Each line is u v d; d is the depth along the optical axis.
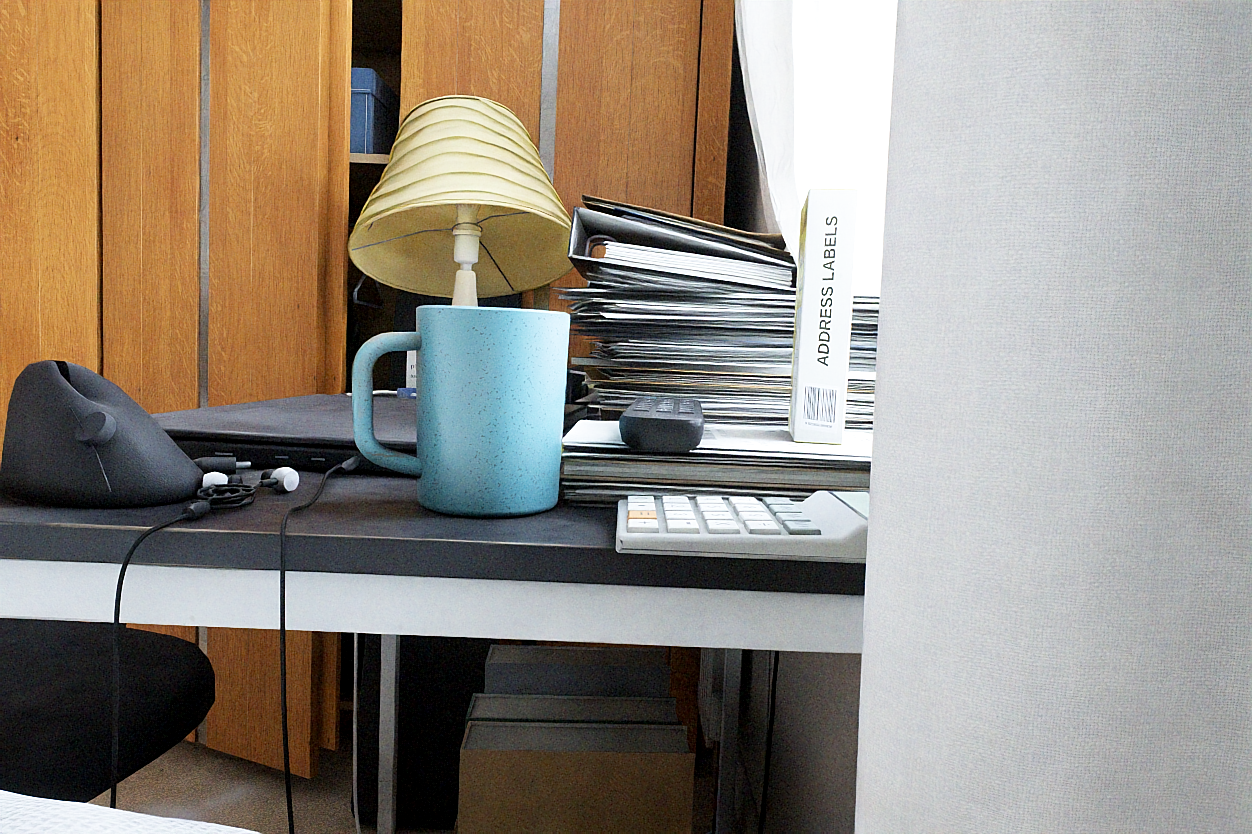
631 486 0.499
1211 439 0.137
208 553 0.402
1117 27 0.130
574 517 0.467
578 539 0.415
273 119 1.464
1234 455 0.137
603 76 1.629
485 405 0.444
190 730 0.925
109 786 0.810
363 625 0.413
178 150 1.558
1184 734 0.143
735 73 2.191
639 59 1.627
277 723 1.540
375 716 1.493
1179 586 0.140
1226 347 0.135
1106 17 0.129
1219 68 0.131
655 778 0.990
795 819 1.112
